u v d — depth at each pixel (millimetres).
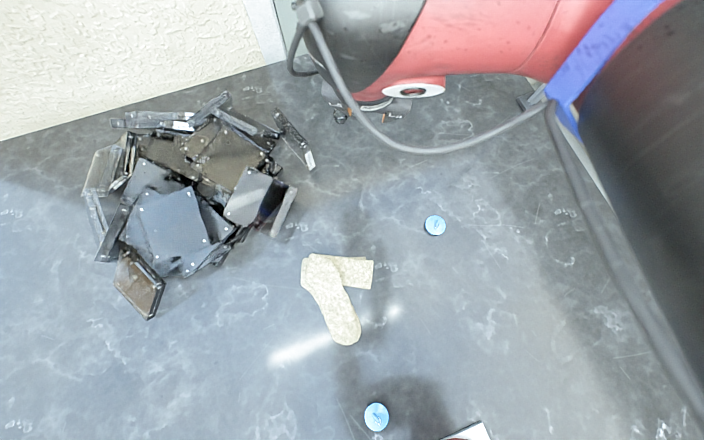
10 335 645
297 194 749
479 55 162
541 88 769
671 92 90
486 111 827
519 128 812
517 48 158
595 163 126
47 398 611
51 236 710
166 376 625
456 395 620
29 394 612
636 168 97
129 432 595
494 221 733
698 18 91
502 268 699
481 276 693
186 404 610
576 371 636
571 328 661
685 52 90
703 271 75
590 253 712
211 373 627
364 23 141
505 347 648
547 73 169
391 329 657
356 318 655
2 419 599
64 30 689
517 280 691
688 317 80
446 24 147
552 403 617
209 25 799
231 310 665
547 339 654
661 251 88
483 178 767
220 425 600
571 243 719
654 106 94
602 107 117
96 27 707
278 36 904
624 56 110
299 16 145
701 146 80
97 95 873
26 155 773
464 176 768
